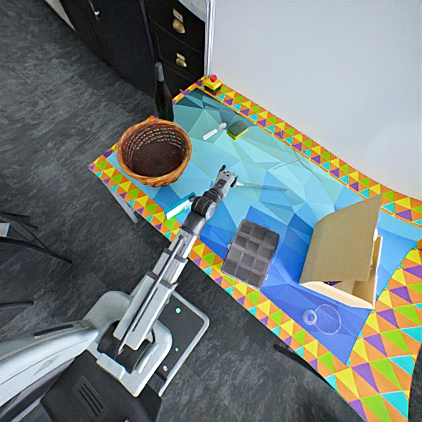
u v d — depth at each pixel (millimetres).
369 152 954
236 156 1063
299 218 955
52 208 1783
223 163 1048
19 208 1778
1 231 1235
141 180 881
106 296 887
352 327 804
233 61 1085
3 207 1779
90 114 2143
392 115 835
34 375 590
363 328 805
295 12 821
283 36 871
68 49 2444
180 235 691
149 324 675
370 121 874
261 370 1402
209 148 1077
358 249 623
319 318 812
